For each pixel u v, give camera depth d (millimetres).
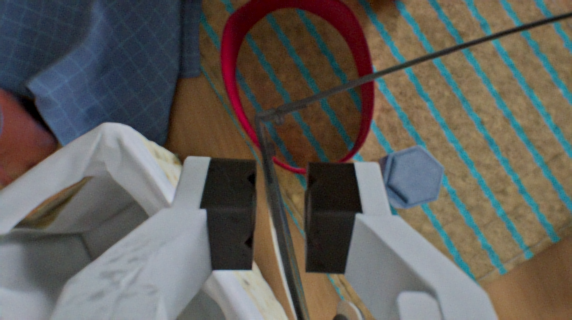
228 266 89
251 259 87
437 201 421
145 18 439
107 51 417
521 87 427
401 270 71
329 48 437
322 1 405
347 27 411
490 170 422
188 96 443
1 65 440
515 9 433
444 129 426
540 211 417
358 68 425
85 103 434
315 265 88
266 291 400
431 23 435
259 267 427
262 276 426
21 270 340
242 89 437
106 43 413
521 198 418
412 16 437
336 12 409
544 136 422
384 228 76
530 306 414
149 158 304
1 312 303
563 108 424
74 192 349
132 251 69
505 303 415
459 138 425
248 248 85
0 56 440
